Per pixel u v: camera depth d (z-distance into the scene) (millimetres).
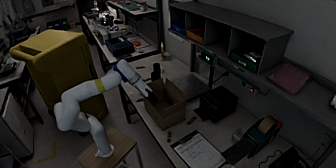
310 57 839
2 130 1566
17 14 5426
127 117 2420
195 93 1524
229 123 1287
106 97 2982
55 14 6271
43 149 2053
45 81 1925
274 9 943
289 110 1056
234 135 1131
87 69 2102
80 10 4423
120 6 2481
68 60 1813
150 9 2187
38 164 1856
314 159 941
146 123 1316
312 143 940
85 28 4742
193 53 1774
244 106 1436
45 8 5941
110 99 2937
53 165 1871
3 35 3045
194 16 1302
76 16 6778
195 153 1085
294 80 832
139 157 1468
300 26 837
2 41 2873
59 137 2243
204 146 1126
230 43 982
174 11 1442
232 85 1494
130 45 2279
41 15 5962
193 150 1105
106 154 1239
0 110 1477
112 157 1236
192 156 1068
